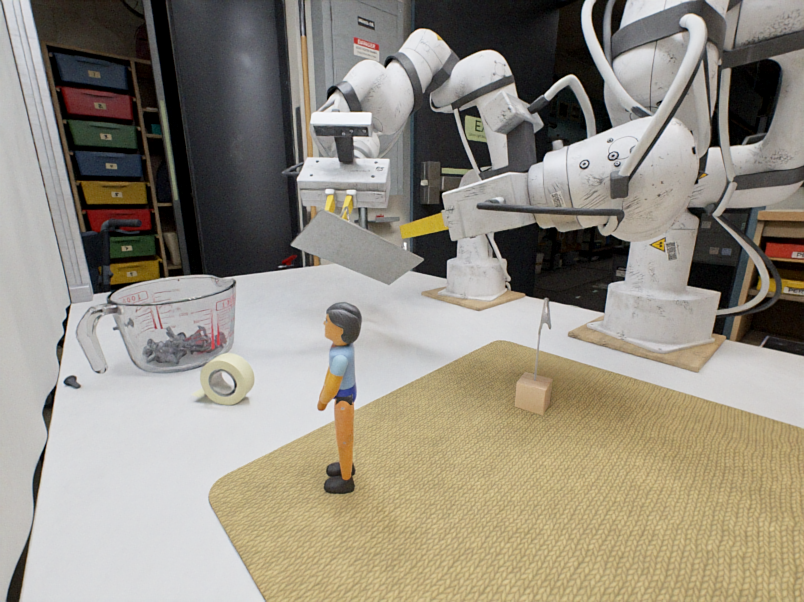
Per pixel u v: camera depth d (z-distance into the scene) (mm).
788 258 1323
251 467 307
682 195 283
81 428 366
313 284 993
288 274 1129
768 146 429
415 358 526
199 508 270
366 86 604
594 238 5966
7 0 698
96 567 227
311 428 365
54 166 788
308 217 1501
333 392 243
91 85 2015
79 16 2153
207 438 350
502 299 801
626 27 302
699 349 531
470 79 622
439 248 1870
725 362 510
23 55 724
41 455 1063
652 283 541
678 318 522
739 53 363
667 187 273
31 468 303
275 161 1537
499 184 314
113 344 581
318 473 300
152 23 1789
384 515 259
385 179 546
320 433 351
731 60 369
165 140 1921
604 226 329
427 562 226
